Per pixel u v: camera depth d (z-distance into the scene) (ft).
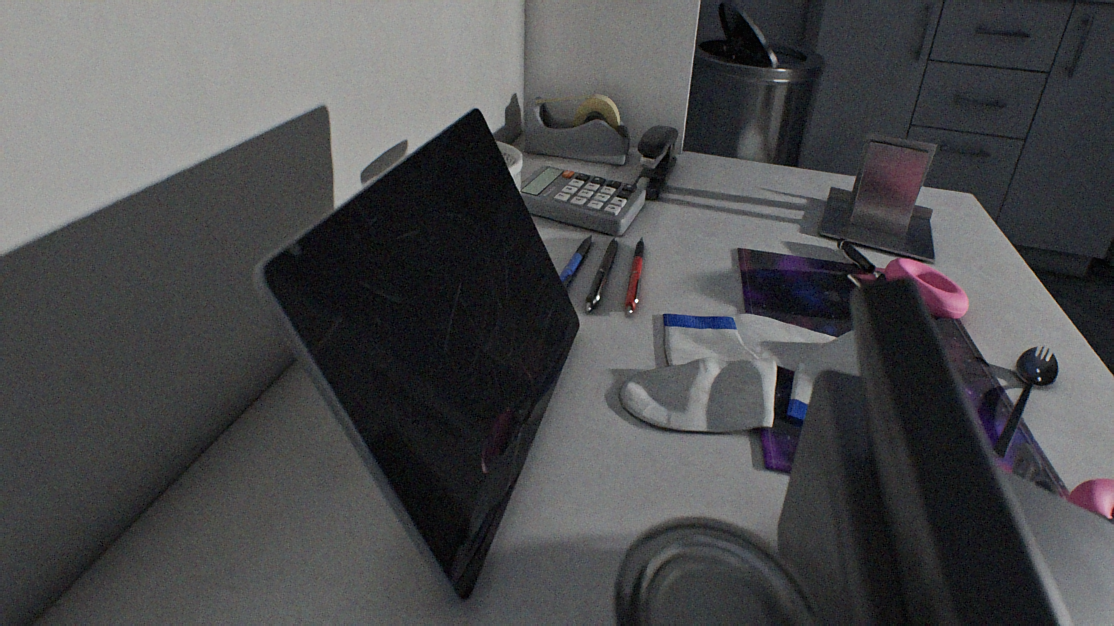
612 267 2.022
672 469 1.315
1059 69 6.953
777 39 9.191
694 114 5.235
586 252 2.099
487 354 1.257
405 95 1.923
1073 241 7.595
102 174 1.001
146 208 1.088
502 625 1.018
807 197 2.588
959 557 0.436
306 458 1.293
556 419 1.424
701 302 1.870
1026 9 6.825
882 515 0.769
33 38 0.874
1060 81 6.995
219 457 1.285
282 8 1.346
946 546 0.446
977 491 0.473
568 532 1.173
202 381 1.272
